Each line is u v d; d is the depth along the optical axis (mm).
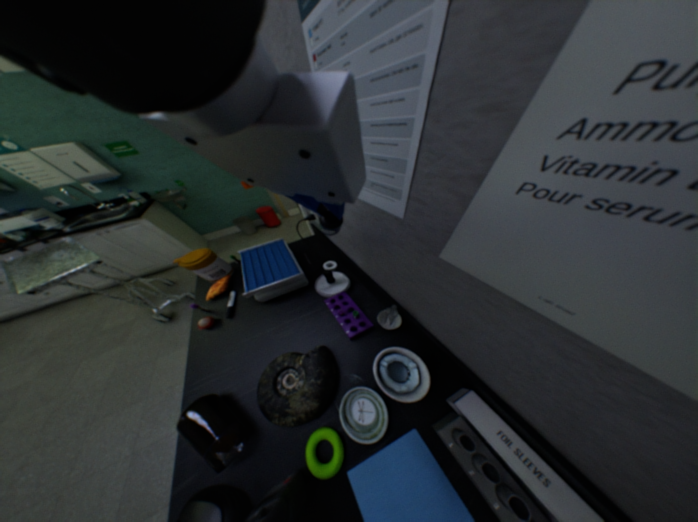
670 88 66
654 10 61
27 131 1353
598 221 98
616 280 105
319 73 73
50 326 1698
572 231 109
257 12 50
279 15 226
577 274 119
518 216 129
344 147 91
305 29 201
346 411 352
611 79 74
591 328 129
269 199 2581
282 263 604
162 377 1202
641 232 88
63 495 841
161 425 1000
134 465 889
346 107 76
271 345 486
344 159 97
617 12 66
